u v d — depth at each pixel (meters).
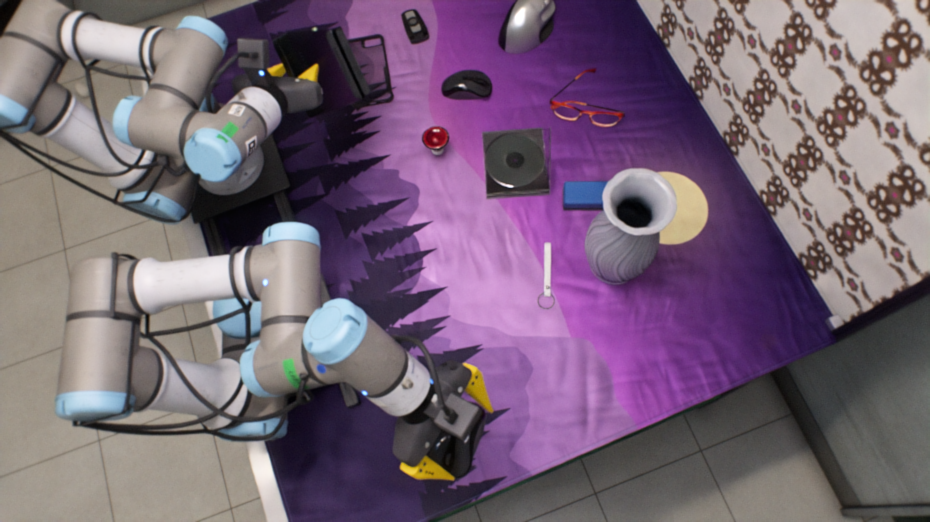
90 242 2.085
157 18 2.364
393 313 1.177
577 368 1.131
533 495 1.784
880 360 1.377
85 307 0.733
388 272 1.203
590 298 1.171
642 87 1.308
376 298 1.187
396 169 1.271
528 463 1.084
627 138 1.273
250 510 1.801
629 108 1.294
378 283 1.196
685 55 1.278
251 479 1.828
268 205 1.257
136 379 0.746
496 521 1.767
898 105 0.838
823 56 0.930
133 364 0.745
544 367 1.134
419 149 1.283
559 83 1.319
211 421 0.881
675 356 1.131
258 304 0.947
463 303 1.178
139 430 0.815
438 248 1.214
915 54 0.785
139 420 1.894
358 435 1.110
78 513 1.817
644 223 1.123
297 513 1.073
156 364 0.774
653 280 1.177
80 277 0.747
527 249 1.206
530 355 1.142
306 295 0.731
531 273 1.191
